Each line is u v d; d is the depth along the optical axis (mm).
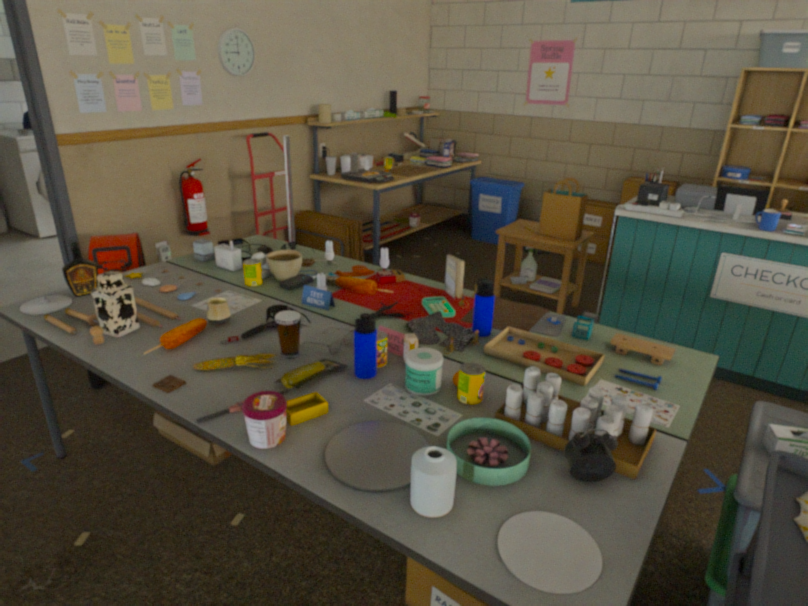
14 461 2470
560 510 1259
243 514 2212
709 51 4469
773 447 1617
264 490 2338
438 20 5706
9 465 2445
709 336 3198
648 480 1358
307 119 4663
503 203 5447
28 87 3013
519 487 1325
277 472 1358
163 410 1608
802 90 3906
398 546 1170
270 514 2215
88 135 3286
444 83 5889
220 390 1685
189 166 3771
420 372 1651
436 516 1228
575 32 4997
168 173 3775
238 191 4294
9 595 1857
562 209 3771
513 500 1285
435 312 2188
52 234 5529
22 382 3067
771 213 2840
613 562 1129
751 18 4252
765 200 2994
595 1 4805
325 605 1849
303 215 4665
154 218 3774
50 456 2506
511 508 1261
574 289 4104
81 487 2330
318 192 4928
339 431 1510
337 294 2402
